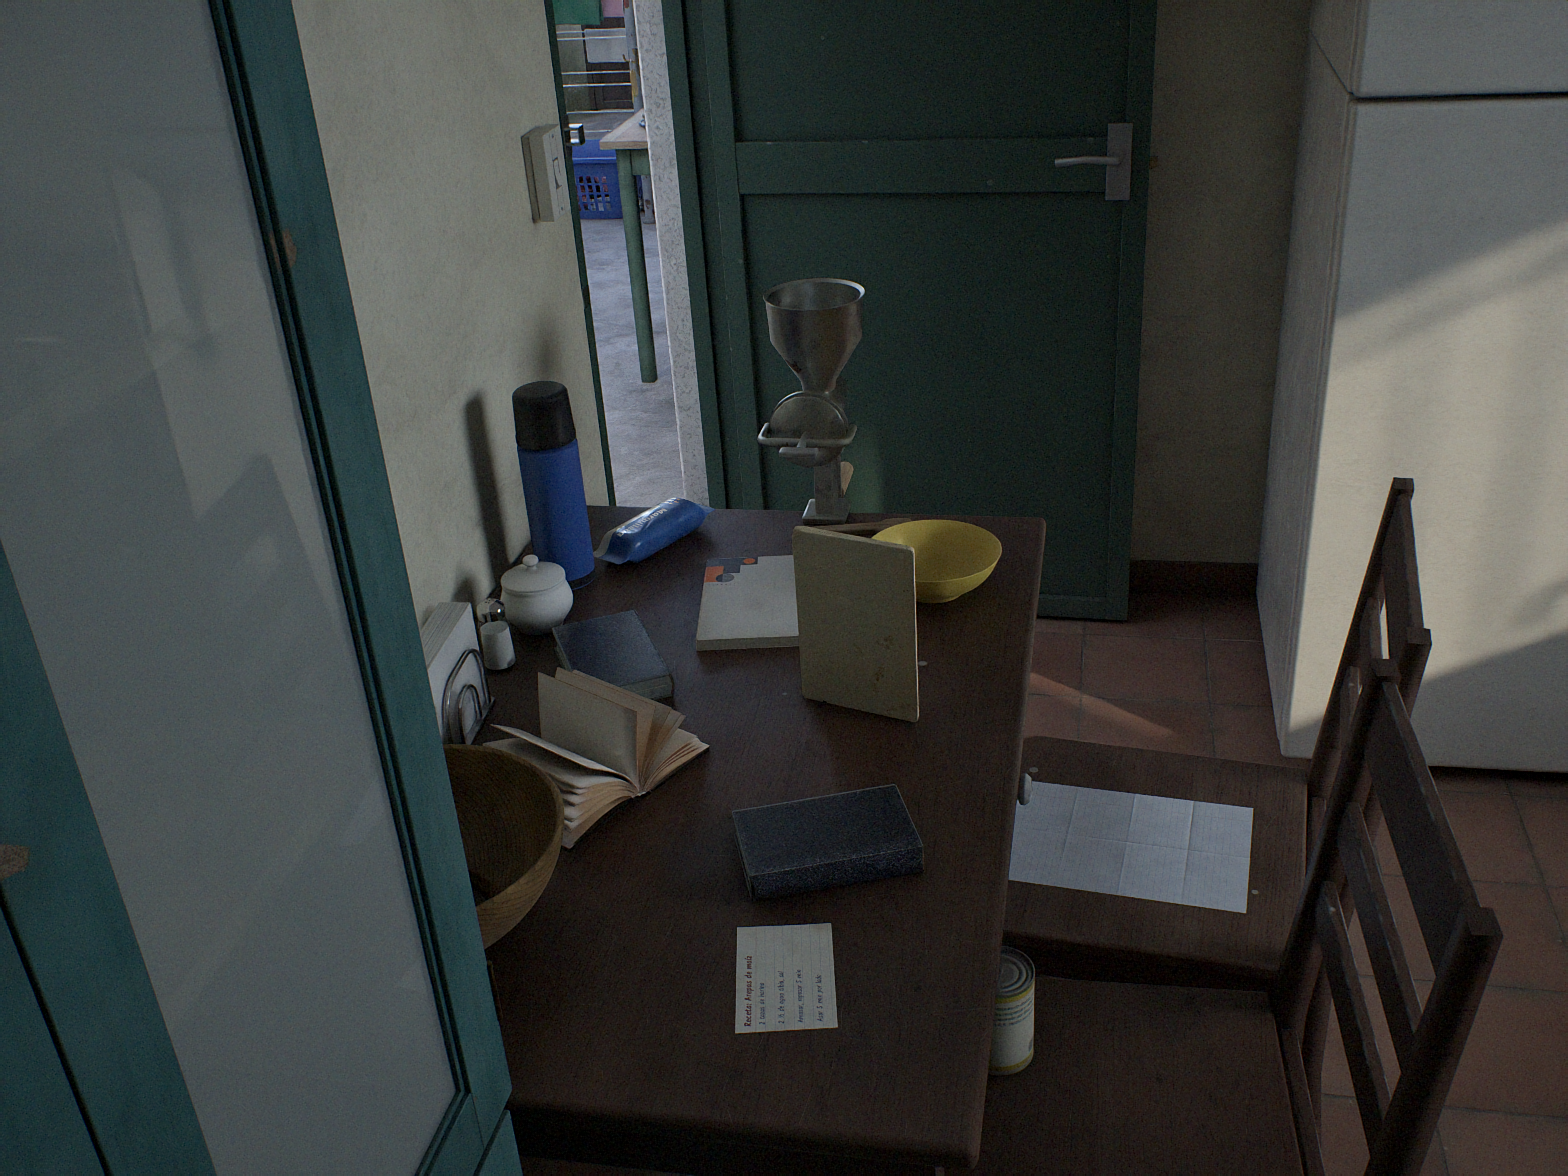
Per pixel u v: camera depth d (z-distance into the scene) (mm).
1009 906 1842
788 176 2998
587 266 5986
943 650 1793
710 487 3405
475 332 1926
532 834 1433
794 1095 1208
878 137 2939
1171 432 3234
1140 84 2770
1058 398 3106
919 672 1754
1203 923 1795
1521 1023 2227
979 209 2961
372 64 1634
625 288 5697
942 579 1937
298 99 741
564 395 1881
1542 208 2241
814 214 3040
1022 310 3036
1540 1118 2074
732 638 1820
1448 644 2596
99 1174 621
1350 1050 1404
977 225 2976
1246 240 3017
